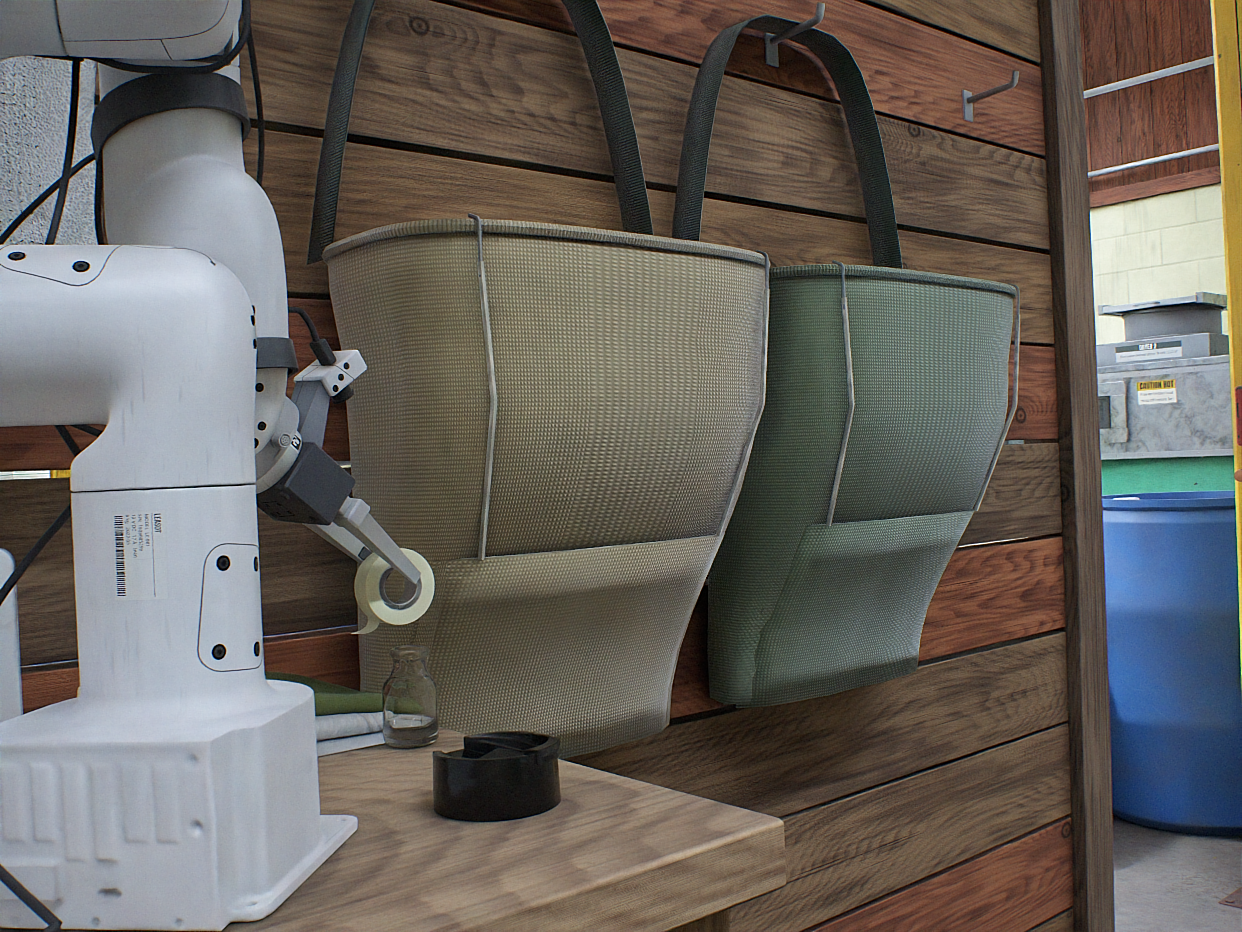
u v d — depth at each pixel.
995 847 1.765
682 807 0.602
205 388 0.506
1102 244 6.765
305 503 0.762
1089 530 1.898
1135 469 5.121
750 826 0.566
